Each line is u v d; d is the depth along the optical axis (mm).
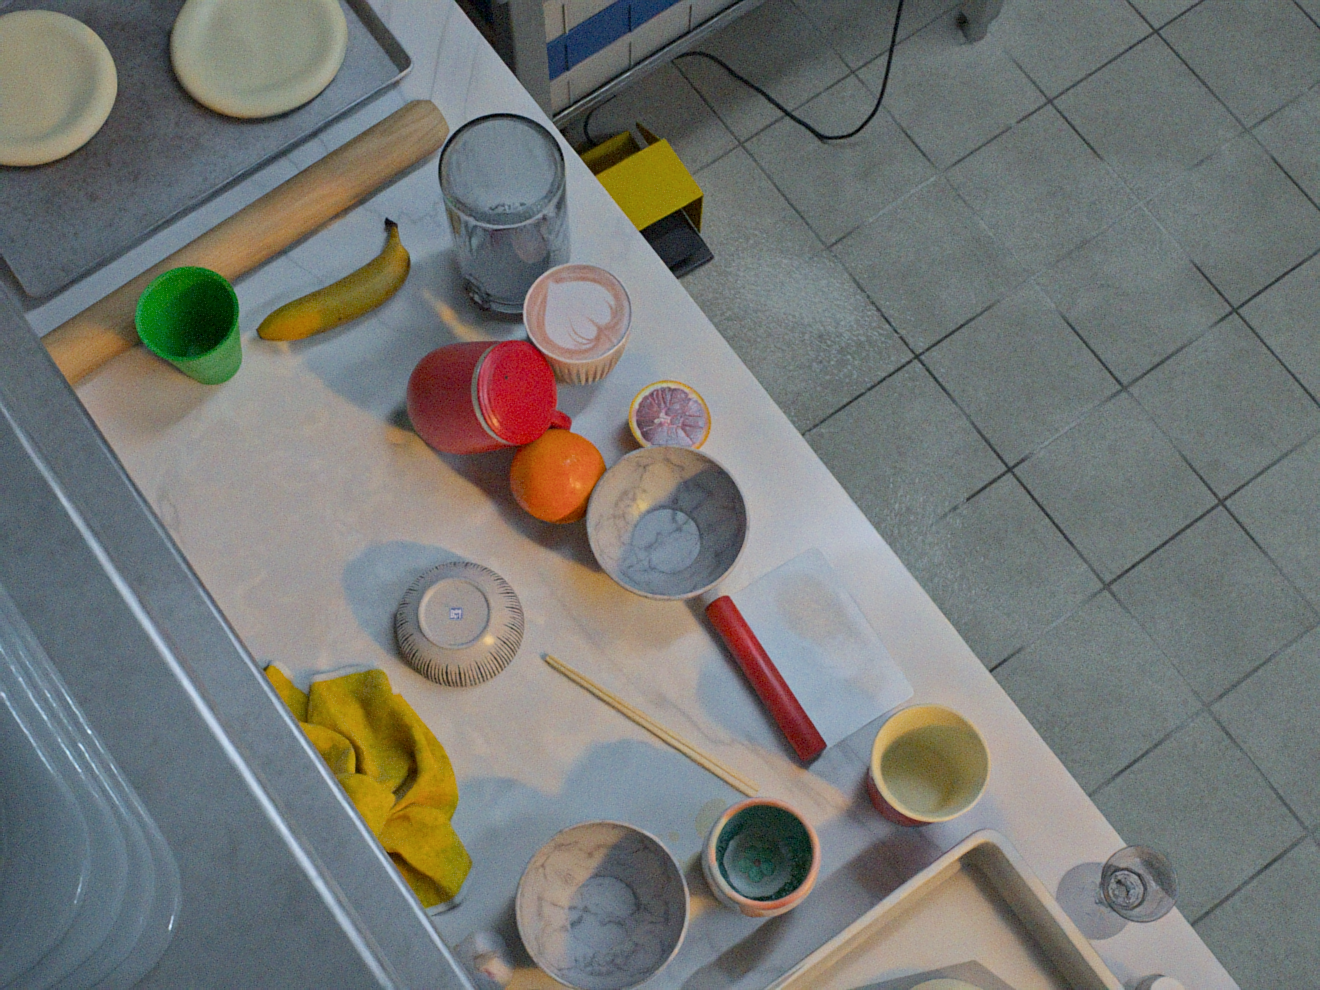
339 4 1718
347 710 1510
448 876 1453
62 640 514
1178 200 2660
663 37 2530
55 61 1681
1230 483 2531
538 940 1429
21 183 1660
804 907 1472
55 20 1687
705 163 2672
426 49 1705
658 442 1554
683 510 1564
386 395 1601
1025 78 2718
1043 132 2692
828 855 1485
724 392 1605
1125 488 2527
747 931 1466
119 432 1590
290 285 1632
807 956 1394
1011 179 2668
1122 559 2497
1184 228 2647
